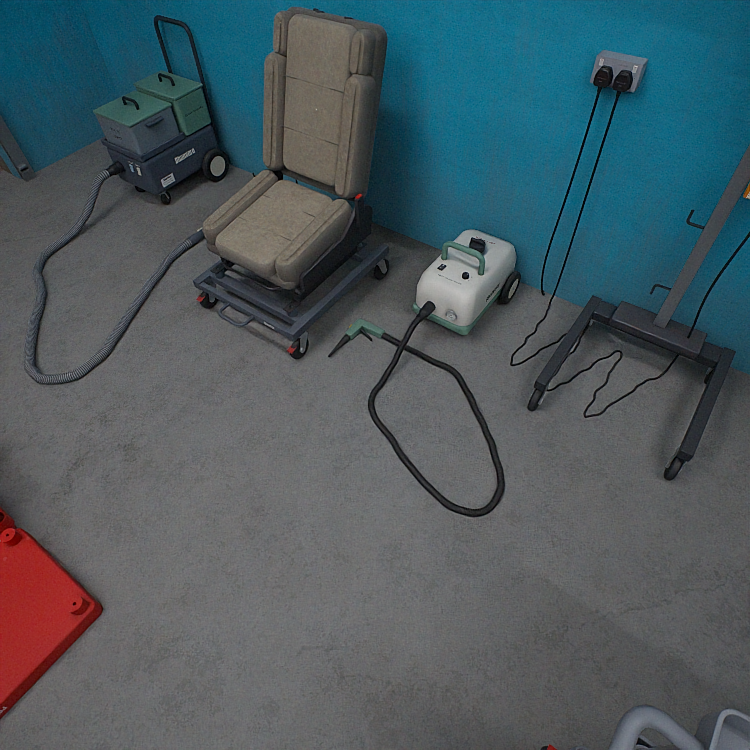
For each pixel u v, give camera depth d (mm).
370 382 2116
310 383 2125
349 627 1556
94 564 1703
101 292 2516
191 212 2893
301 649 1525
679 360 2122
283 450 1938
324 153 2054
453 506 1751
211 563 1690
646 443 1895
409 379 2118
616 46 1606
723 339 2032
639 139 1740
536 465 1859
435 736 1384
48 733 1423
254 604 1607
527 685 1447
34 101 3046
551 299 2308
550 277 2325
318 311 2138
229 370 2185
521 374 2110
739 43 1433
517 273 2266
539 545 1683
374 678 1472
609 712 1401
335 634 1546
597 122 1783
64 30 3010
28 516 1816
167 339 2308
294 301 2122
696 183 1726
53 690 1486
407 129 2257
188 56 2771
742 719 647
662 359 2129
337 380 2129
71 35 3050
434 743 1375
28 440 2010
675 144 1687
